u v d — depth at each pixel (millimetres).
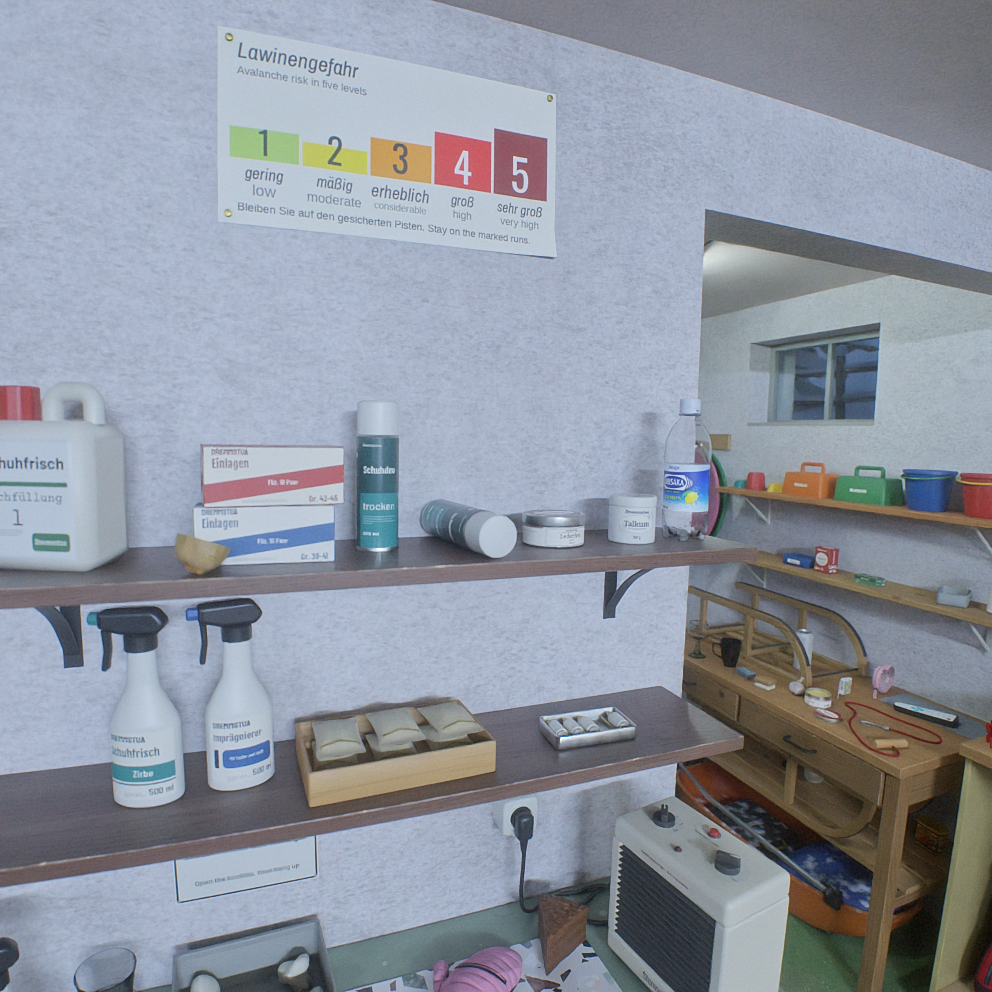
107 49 764
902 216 1296
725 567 3226
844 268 2271
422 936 1022
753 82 1094
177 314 827
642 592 1143
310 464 755
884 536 2391
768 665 2487
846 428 2542
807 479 2523
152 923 889
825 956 2024
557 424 1048
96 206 780
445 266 953
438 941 1013
